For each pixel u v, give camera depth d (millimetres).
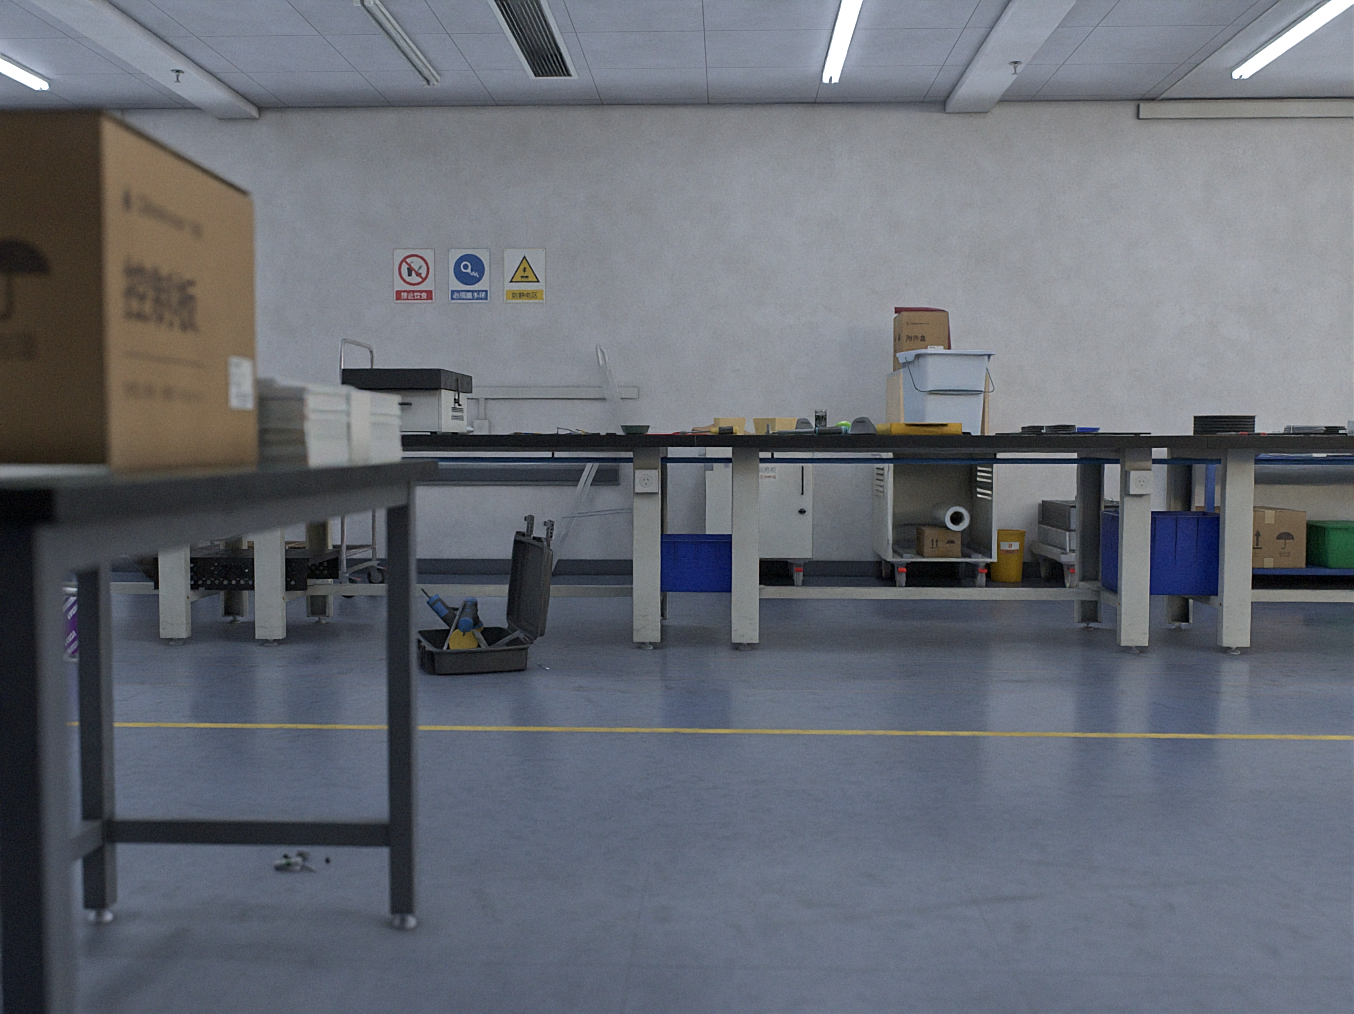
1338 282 7259
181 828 2085
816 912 2151
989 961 1950
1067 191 7295
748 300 7398
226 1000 1809
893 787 2926
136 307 1281
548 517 7507
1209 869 2370
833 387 7403
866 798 2836
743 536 4816
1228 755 3229
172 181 1369
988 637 5156
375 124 7434
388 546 2044
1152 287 7302
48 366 1217
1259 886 2280
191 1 5640
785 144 7345
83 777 2083
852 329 7382
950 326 7359
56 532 965
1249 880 2311
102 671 2077
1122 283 7308
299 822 2077
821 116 7329
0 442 1221
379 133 7435
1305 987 1859
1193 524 4862
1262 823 2655
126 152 1256
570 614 5813
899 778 3004
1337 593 5029
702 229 7388
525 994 1831
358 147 7444
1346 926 2092
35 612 943
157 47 6128
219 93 6908
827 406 7410
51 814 959
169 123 7481
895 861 2412
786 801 2811
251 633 5227
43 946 956
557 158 7401
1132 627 4775
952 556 6738
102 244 1211
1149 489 4707
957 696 3967
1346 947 2006
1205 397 7321
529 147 7404
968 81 6652
